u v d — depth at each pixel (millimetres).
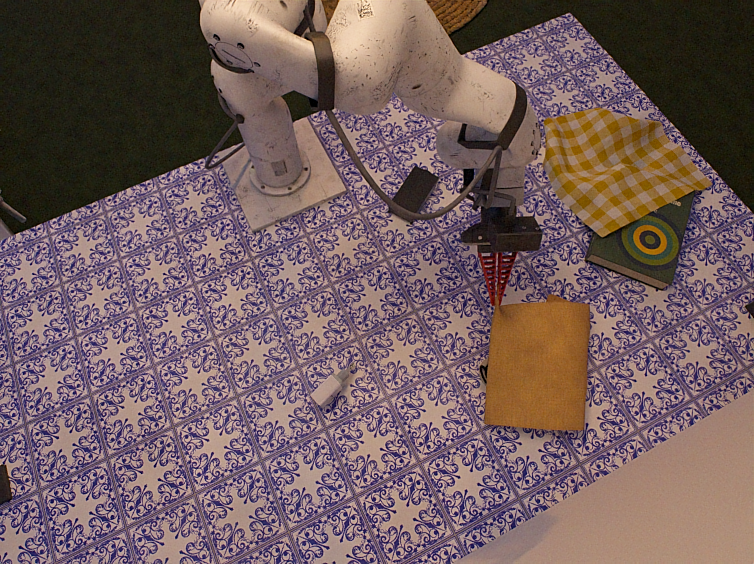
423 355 871
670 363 854
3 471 804
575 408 789
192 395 855
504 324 798
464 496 782
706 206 970
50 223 994
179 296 926
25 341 900
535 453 804
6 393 864
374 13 450
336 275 934
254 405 845
